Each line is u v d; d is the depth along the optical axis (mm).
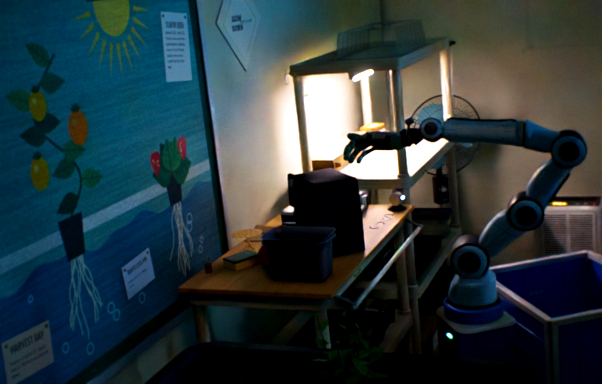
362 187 3413
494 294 2917
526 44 4572
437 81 4799
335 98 4107
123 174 2437
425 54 3582
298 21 3686
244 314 3182
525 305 2881
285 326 3362
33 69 2085
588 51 4467
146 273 2540
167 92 2660
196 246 2822
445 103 4087
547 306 3347
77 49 2245
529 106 4650
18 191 2033
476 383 1657
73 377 2220
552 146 2741
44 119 2122
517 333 2977
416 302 3479
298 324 3369
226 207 3001
